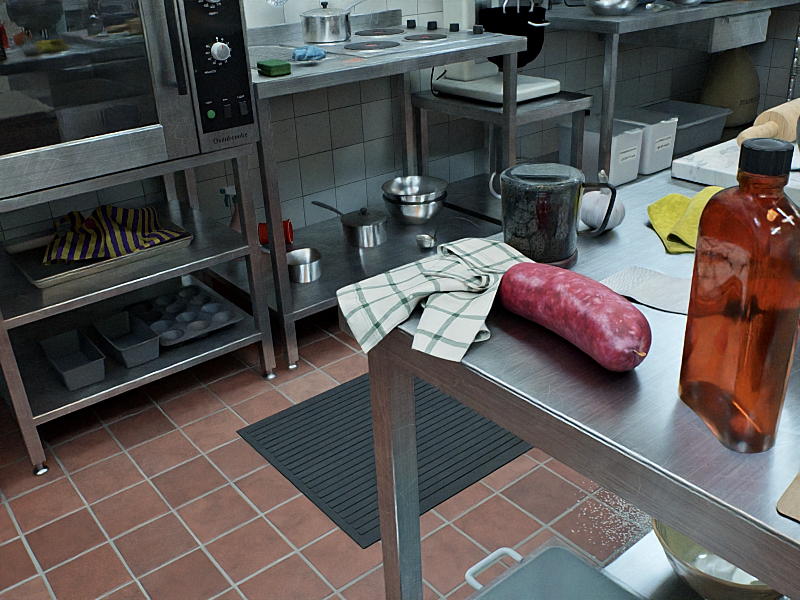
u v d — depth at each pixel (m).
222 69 1.906
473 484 1.895
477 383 0.668
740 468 0.526
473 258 0.818
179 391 2.347
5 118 1.752
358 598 1.586
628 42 3.607
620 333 0.619
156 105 1.836
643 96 4.218
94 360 2.154
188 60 1.846
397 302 0.748
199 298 2.486
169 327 2.338
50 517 1.851
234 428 2.157
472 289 0.772
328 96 2.949
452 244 0.856
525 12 2.791
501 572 1.631
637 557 1.384
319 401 2.254
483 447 2.018
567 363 0.663
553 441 0.612
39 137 2.009
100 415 2.247
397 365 0.812
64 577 1.671
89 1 2.126
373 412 0.856
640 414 0.590
